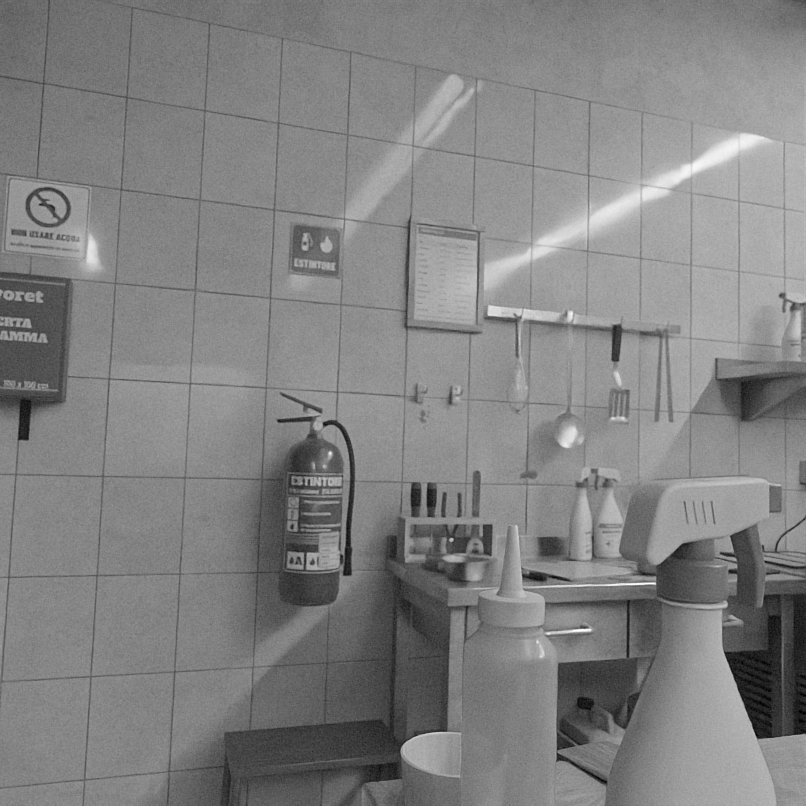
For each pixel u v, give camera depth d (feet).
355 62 6.991
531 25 7.617
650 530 1.170
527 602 1.499
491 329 7.273
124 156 6.289
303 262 6.713
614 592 5.712
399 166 7.069
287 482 6.109
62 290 5.884
